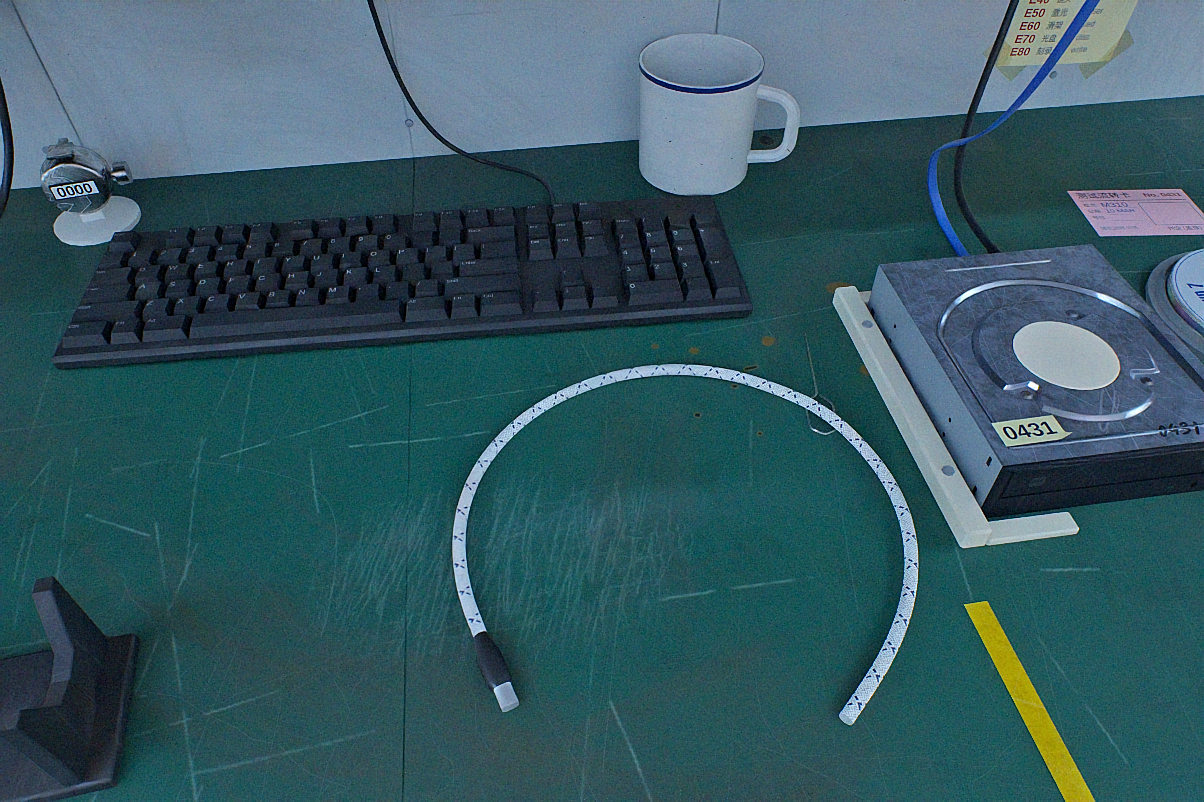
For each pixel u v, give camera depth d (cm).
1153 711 37.5
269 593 41.8
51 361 53.5
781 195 66.2
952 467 45.2
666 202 63.3
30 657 38.6
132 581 42.3
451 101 67.6
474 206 65.4
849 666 39.0
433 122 68.7
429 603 41.4
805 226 63.3
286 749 36.5
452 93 67.2
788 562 42.9
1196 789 35.2
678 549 43.5
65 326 55.8
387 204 65.6
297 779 35.6
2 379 52.3
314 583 42.2
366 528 44.5
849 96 72.4
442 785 35.4
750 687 38.3
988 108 75.3
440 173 68.7
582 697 38.0
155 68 62.5
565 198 66.1
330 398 51.1
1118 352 47.6
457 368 52.8
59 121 64.3
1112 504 45.3
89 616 41.0
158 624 40.6
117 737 36.1
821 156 70.3
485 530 44.3
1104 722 37.1
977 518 43.0
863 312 54.3
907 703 37.8
